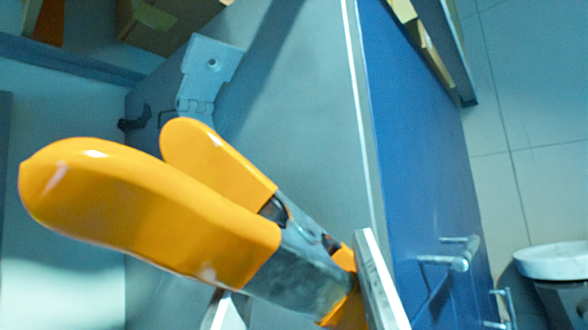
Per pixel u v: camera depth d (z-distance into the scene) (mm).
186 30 513
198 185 85
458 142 676
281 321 245
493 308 666
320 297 113
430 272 282
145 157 76
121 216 74
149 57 614
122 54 569
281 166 256
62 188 65
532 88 810
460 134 746
